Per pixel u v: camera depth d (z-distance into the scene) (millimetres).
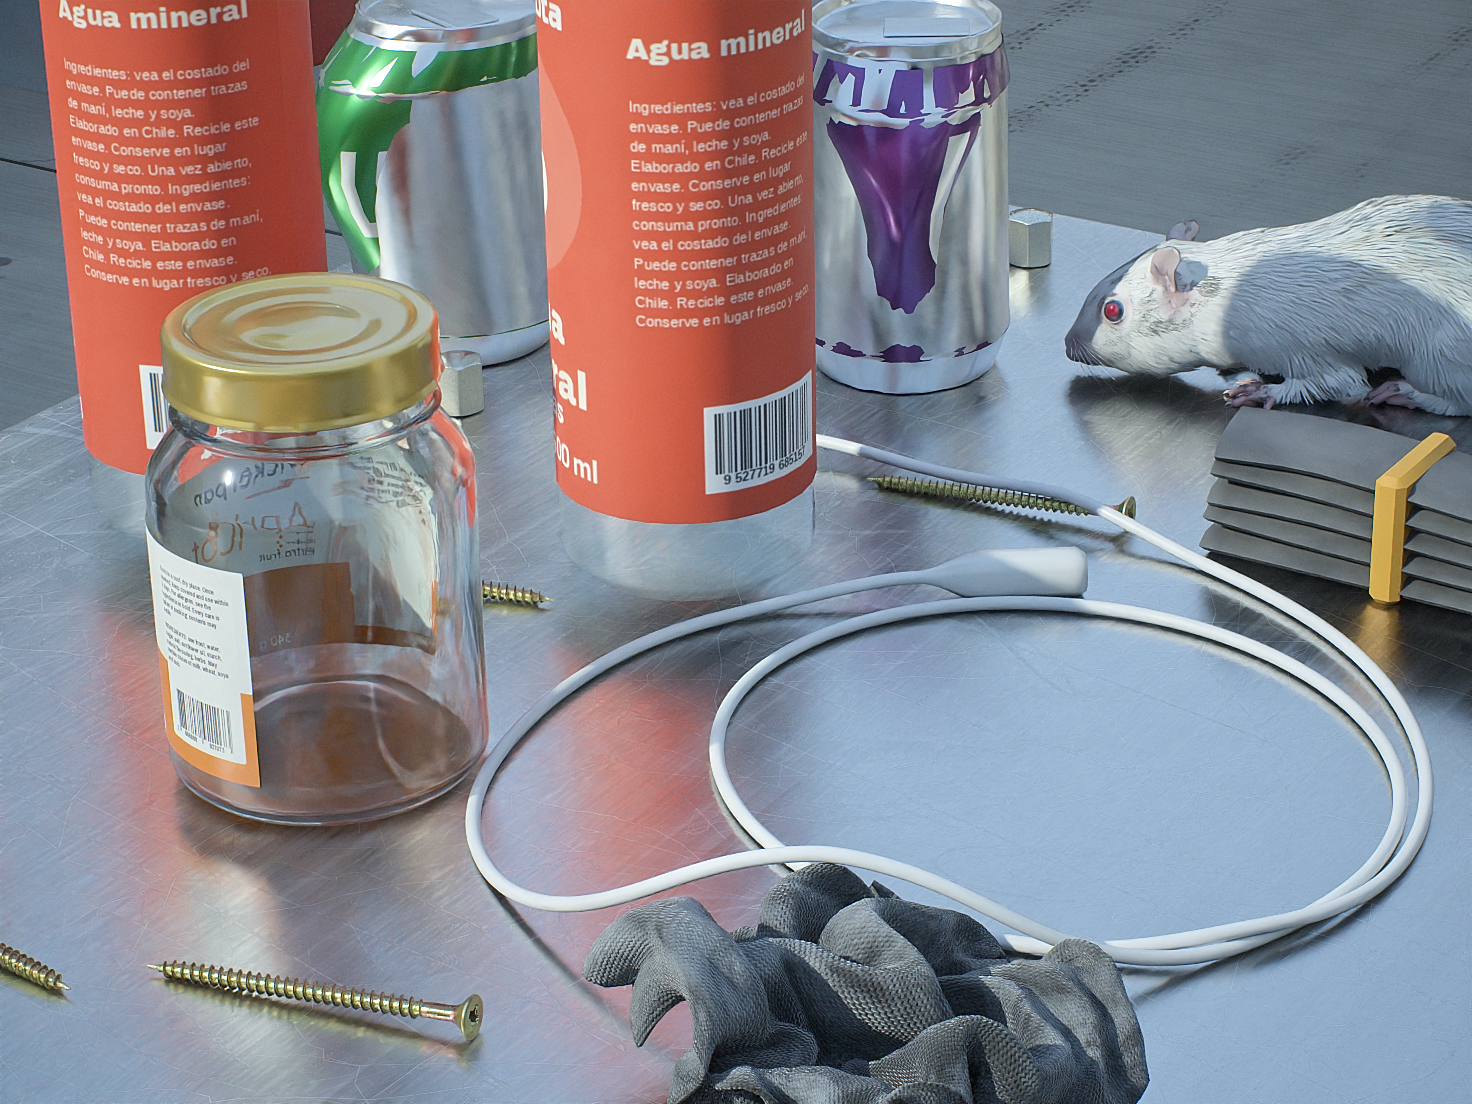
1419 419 986
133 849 785
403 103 989
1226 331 991
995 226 996
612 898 732
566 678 855
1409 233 976
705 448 867
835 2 1008
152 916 760
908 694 845
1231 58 4041
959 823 789
